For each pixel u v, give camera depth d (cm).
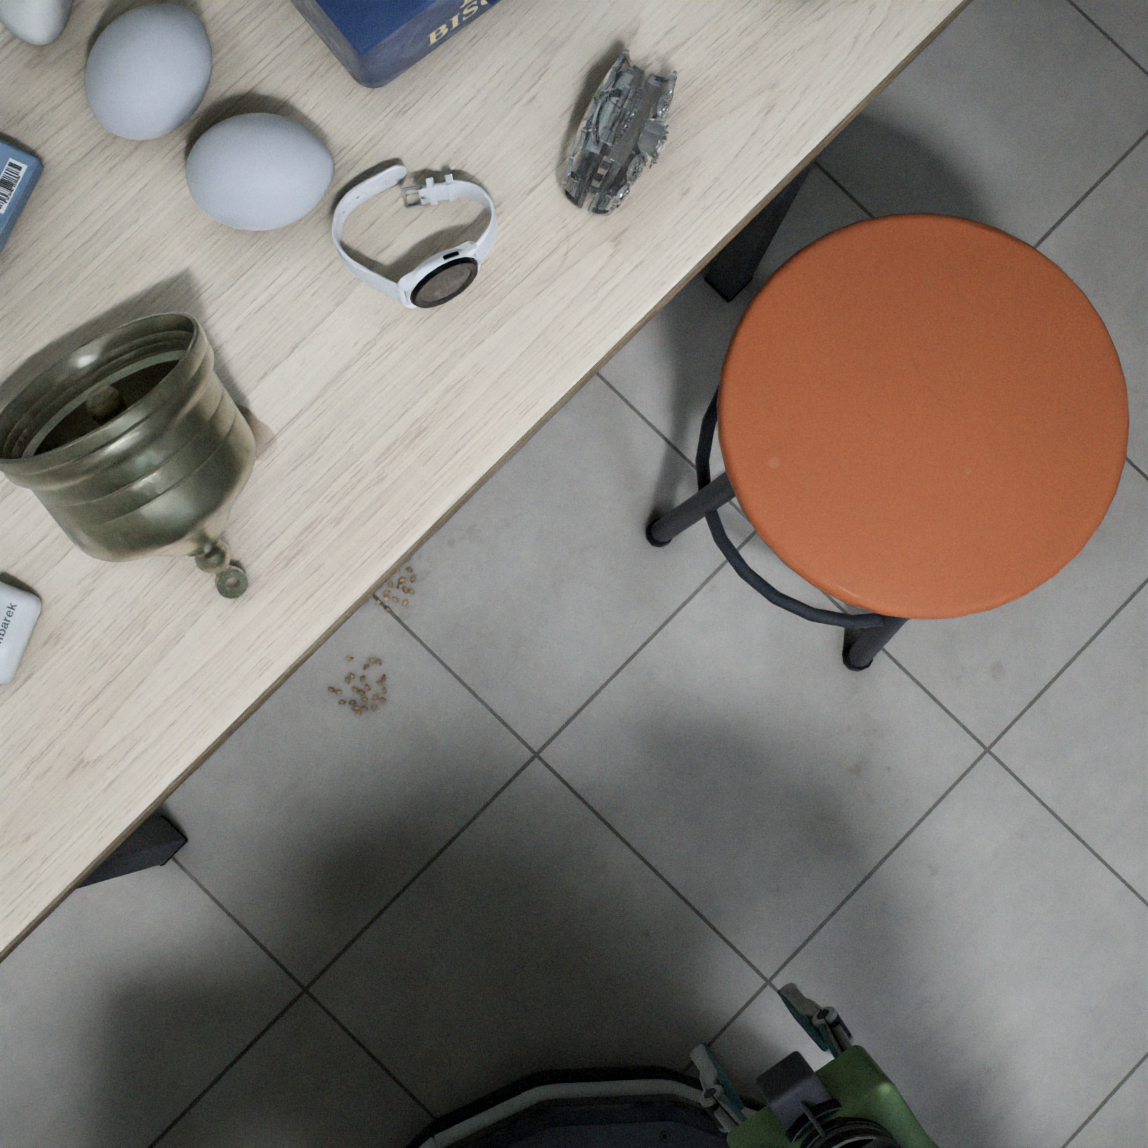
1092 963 178.0
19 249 105.9
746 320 137.4
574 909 176.2
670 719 178.7
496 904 175.9
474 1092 173.9
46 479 93.1
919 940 177.5
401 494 105.4
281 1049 173.5
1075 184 186.7
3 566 103.8
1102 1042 177.2
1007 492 136.7
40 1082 172.1
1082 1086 176.7
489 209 106.0
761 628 180.1
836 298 137.7
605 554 180.2
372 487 105.3
